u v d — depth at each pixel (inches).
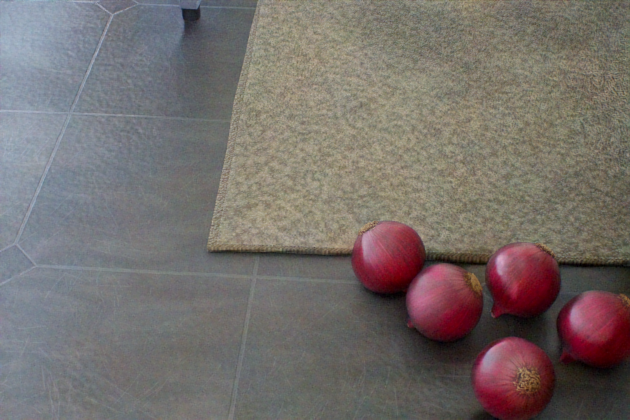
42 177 47.19
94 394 37.95
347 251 43.16
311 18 56.86
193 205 45.72
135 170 47.54
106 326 40.43
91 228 44.63
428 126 49.54
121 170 47.55
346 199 45.61
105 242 43.97
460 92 51.61
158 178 47.11
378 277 39.99
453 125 49.59
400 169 47.14
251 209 45.14
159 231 44.47
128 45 55.36
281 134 49.12
